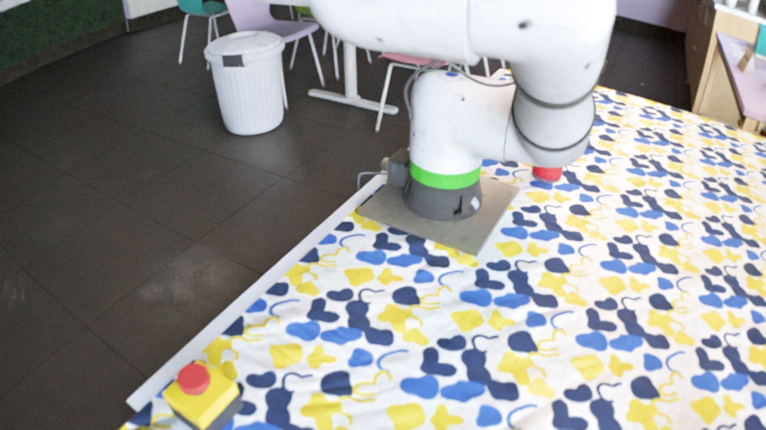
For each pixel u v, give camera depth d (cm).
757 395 56.6
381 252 85.1
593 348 66.9
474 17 39.2
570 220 91.8
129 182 246.2
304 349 68.4
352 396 62.1
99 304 174.7
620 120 129.7
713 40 261.2
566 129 60.7
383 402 61.3
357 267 82.1
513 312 73.3
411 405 60.8
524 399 60.8
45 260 195.2
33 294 177.7
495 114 75.7
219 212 222.7
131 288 182.3
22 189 244.8
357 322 72.4
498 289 77.4
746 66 171.4
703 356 63.8
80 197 235.9
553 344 68.0
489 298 75.9
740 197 98.6
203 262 195.0
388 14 41.3
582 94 49.0
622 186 101.7
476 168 87.0
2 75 408.4
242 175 248.5
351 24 43.8
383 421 59.0
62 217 221.6
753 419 53.6
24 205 231.4
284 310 74.4
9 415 130.8
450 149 82.3
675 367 62.8
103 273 189.0
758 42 204.4
